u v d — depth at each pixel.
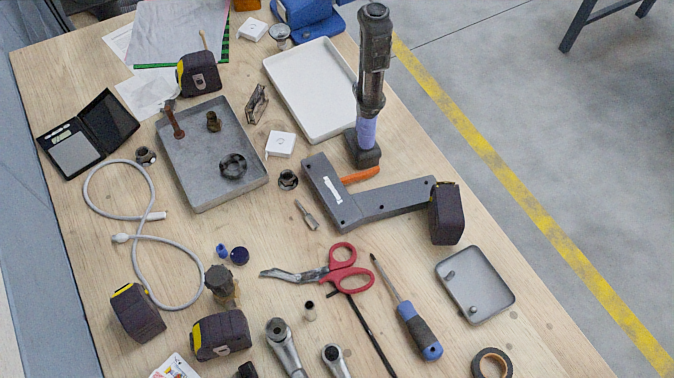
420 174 0.945
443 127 2.122
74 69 1.074
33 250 0.731
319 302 0.820
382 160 0.961
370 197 0.887
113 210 0.904
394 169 0.950
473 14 2.472
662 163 2.035
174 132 0.979
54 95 1.038
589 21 2.222
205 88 1.025
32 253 0.722
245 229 0.886
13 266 0.642
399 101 1.034
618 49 2.357
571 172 2.012
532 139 2.093
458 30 2.420
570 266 1.809
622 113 2.164
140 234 0.880
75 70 1.073
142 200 0.914
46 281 0.725
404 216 0.900
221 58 1.088
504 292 0.826
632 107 2.181
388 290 0.831
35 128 0.995
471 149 2.066
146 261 0.855
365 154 0.918
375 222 0.894
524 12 2.481
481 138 2.093
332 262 0.843
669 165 2.031
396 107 1.026
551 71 2.285
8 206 0.717
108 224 0.889
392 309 0.815
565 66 2.301
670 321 1.711
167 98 1.034
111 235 0.879
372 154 0.920
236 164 0.950
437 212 0.811
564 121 2.141
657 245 1.853
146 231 0.883
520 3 2.514
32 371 0.565
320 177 0.908
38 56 1.093
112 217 0.891
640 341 1.676
